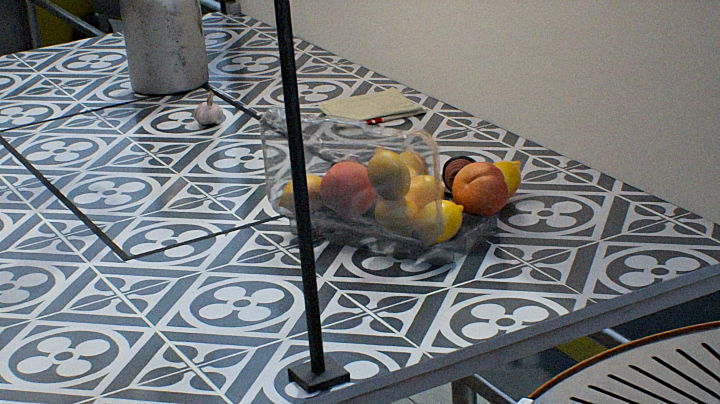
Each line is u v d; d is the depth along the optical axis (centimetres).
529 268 213.8
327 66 317.7
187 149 274.7
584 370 173.7
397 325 200.3
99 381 192.2
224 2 367.4
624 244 218.9
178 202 249.8
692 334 179.8
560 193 239.6
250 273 220.2
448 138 268.6
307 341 198.0
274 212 242.0
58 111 303.3
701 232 220.7
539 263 215.1
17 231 243.4
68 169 269.8
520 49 259.3
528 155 257.1
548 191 240.8
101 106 304.1
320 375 186.3
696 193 225.7
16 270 228.4
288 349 196.3
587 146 248.4
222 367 193.1
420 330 198.3
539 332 198.2
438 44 284.3
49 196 257.5
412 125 277.0
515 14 258.0
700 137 221.6
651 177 234.8
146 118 294.2
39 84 322.9
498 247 221.6
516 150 259.9
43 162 274.5
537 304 202.7
